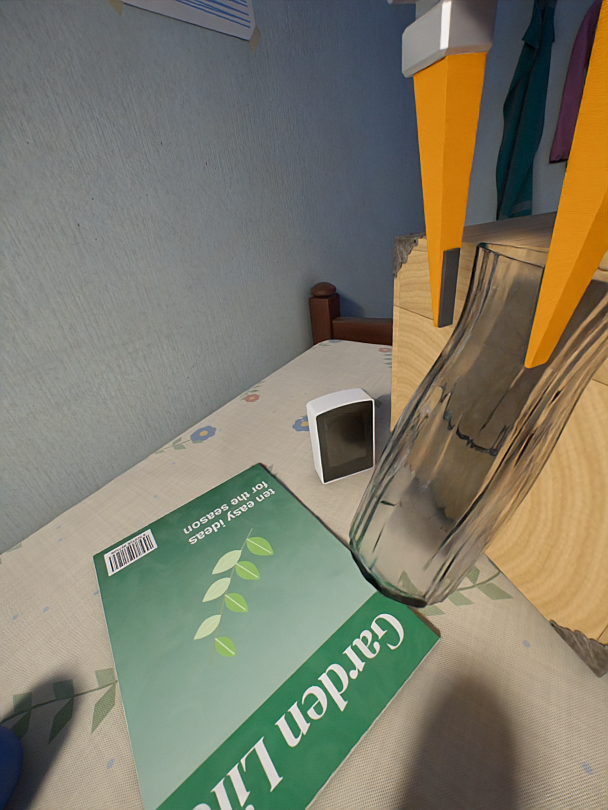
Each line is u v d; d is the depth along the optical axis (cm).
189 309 58.1
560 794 17.5
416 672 22.6
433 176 11.8
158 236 50.9
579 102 145.8
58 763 20.7
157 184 49.1
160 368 55.9
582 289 9.2
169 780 19.1
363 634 24.4
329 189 84.6
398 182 117.4
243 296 68.0
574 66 142.3
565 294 9.1
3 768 18.6
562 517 20.7
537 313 9.9
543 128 160.4
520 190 172.4
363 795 18.1
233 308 66.5
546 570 23.1
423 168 12.1
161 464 45.4
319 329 87.4
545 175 168.0
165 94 47.4
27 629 28.1
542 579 23.7
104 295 46.4
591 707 20.2
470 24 9.5
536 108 149.4
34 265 39.4
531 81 147.0
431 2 9.8
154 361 54.7
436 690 21.6
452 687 21.6
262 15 57.8
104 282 46.0
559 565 21.9
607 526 18.2
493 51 157.3
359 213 99.5
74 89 39.0
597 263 8.8
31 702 23.6
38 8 35.2
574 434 18.5
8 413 40.3
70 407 45.8
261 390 60.9
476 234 24.8
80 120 40.1
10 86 34.7
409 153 119.9
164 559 31.7
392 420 39.2
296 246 78.6
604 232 8.1
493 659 22.8
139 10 42.7
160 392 56.9
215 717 21.2
